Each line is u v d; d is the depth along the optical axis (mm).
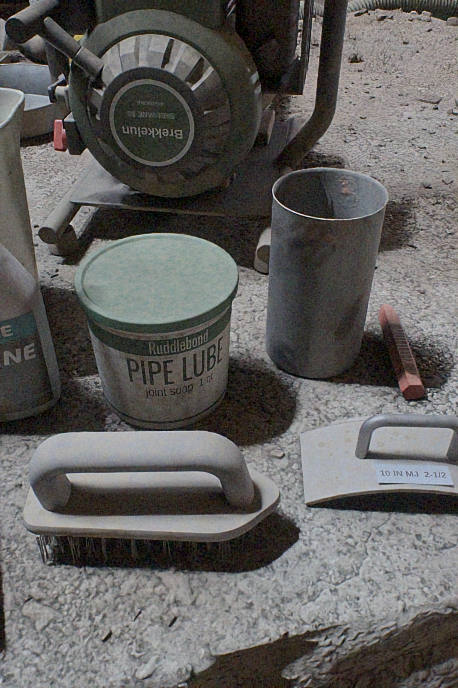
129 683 355
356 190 512
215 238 730
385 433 466
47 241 670
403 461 445
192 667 361
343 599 392
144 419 492
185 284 459
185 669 360
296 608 387
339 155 907
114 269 474
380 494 453
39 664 363
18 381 479
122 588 398
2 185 495
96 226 749
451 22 1219
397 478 433
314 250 465
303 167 876
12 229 523
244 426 503
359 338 538
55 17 585
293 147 763
